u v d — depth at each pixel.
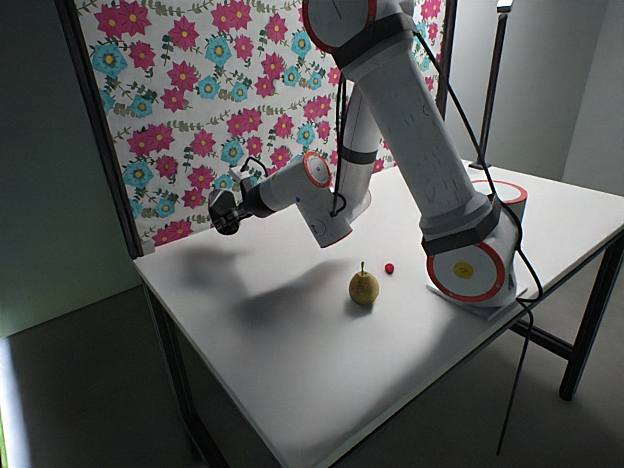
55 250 2.029
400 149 0.614
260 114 1.143
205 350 0.727
